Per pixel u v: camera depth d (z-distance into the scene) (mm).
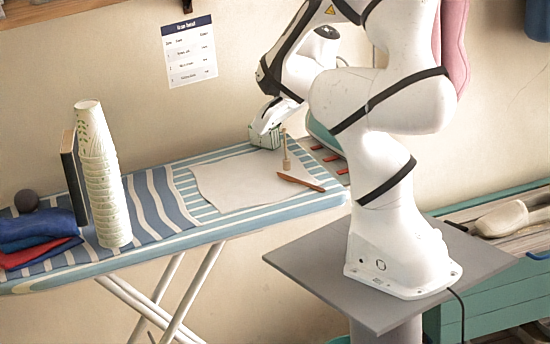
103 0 1966
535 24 2409
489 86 2549
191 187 2217
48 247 2052
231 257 2595
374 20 1605
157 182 2265
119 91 2258
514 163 2702
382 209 1685
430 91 1536
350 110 1606
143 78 2259
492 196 2712
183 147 2382
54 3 1982
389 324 1626
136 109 2294
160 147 2364
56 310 2521
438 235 1742
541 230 2535
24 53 2149
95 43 2183
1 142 2240
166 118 2328
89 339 2599
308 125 2353
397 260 1678
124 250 2014
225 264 2601
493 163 2682
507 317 2599
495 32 2471
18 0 2042
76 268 1989
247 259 2614
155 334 2655
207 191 2185
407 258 1671
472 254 1764
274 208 2071
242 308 2695
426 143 2585
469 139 2618
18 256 2051
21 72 2169
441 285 1683
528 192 2700
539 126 2661
